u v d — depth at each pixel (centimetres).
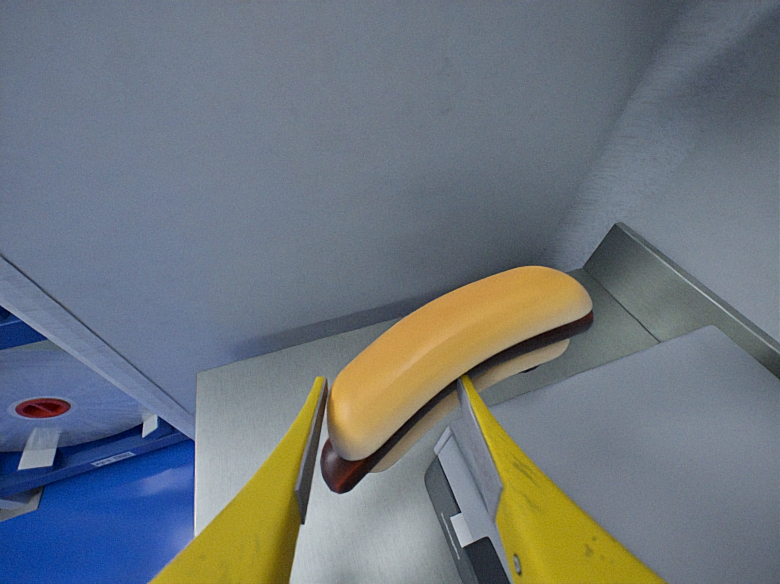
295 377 38.3
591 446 19.5
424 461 33.0
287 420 35.1
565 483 18.2
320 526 29.2
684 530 17.0
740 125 32.7
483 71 28.5
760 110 31.2
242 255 34.4
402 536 29.0
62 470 91.0
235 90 23.5
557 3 26.5
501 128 33.5
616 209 46.3
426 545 28.6
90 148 23.1
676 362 23.5
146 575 89.2
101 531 94.9
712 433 20.3
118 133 23.0
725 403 21.6
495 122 32.8
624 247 44.9
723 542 16.7
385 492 31.1
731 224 35.2
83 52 19.5
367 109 27.6
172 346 41.1
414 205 37.3
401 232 39.8
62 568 89.4
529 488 9.2
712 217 36.6
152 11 19.2
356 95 26.5
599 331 44.3
